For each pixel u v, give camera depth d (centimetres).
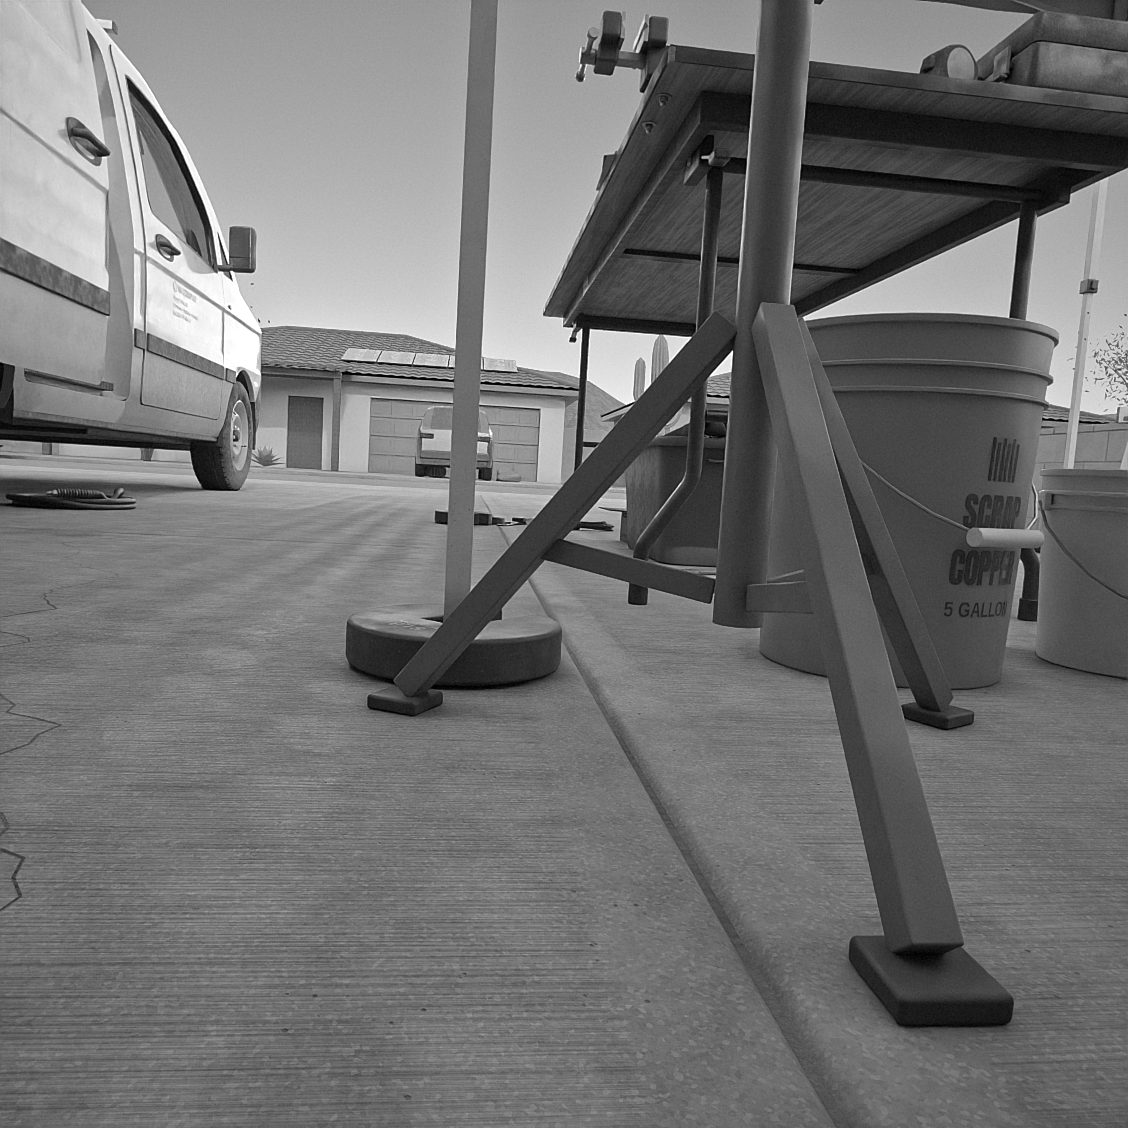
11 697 66.4
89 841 42.7
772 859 45.2
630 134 133.9
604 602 136.3
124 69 348.7
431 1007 31.1
